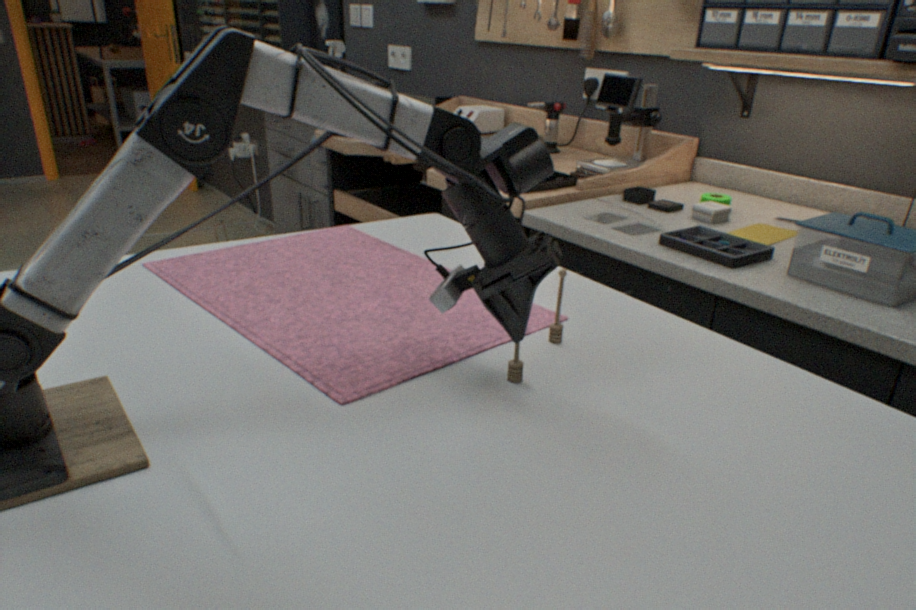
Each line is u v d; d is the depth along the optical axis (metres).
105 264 0.658
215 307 1.049
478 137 0.724
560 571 0.583
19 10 4.817
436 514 0.641
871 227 1.114
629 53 1.933
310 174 2.789
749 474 0.716
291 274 1.188
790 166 1.642
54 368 0.873
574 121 2.086
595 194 1.640
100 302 1.063
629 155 1.921
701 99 1.788
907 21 1.229
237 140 4.501
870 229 1.103
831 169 1.571
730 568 0.594
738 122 1.721
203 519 0.629
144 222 0.656
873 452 0.760
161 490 0.664
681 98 1.833
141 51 6.956
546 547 0.608
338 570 0.576
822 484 0.705
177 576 0.567
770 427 0.799
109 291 1.103
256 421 0.775
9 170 5.094
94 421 0.749
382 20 2.869
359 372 0.876
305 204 2.894
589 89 2.024
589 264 1.414
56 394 0.797
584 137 2.068
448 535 0.617
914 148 1.433
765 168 1.691
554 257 0.787
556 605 0.550
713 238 1.307
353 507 0.647
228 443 0.736
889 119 1.458
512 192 0.790
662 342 0.996
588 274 1.422
